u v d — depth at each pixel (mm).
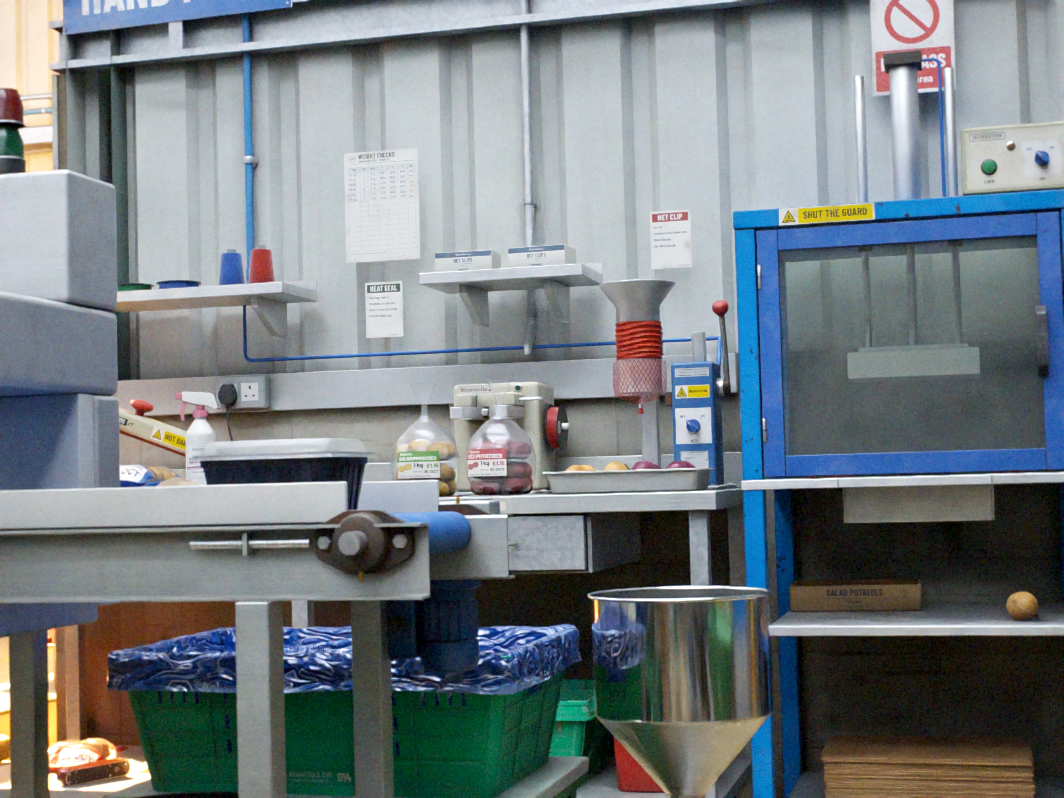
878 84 4156
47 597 1897
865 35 4228
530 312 4385
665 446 4260
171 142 4718
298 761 2339
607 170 4388
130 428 4297
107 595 1879
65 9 4754
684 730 2369
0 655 9337
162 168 4723
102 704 4641
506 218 4455
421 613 2161
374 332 4473
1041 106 4138
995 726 4026
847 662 4122
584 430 4316
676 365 3906
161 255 4713
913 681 4079
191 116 4719
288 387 4499
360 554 1772
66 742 4266
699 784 2446
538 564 3623
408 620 2141
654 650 2375
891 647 4096
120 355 4702
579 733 3743
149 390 4605
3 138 2306
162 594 1861
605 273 4379
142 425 4289
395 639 2144
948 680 4058
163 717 2383
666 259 4276
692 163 4330
